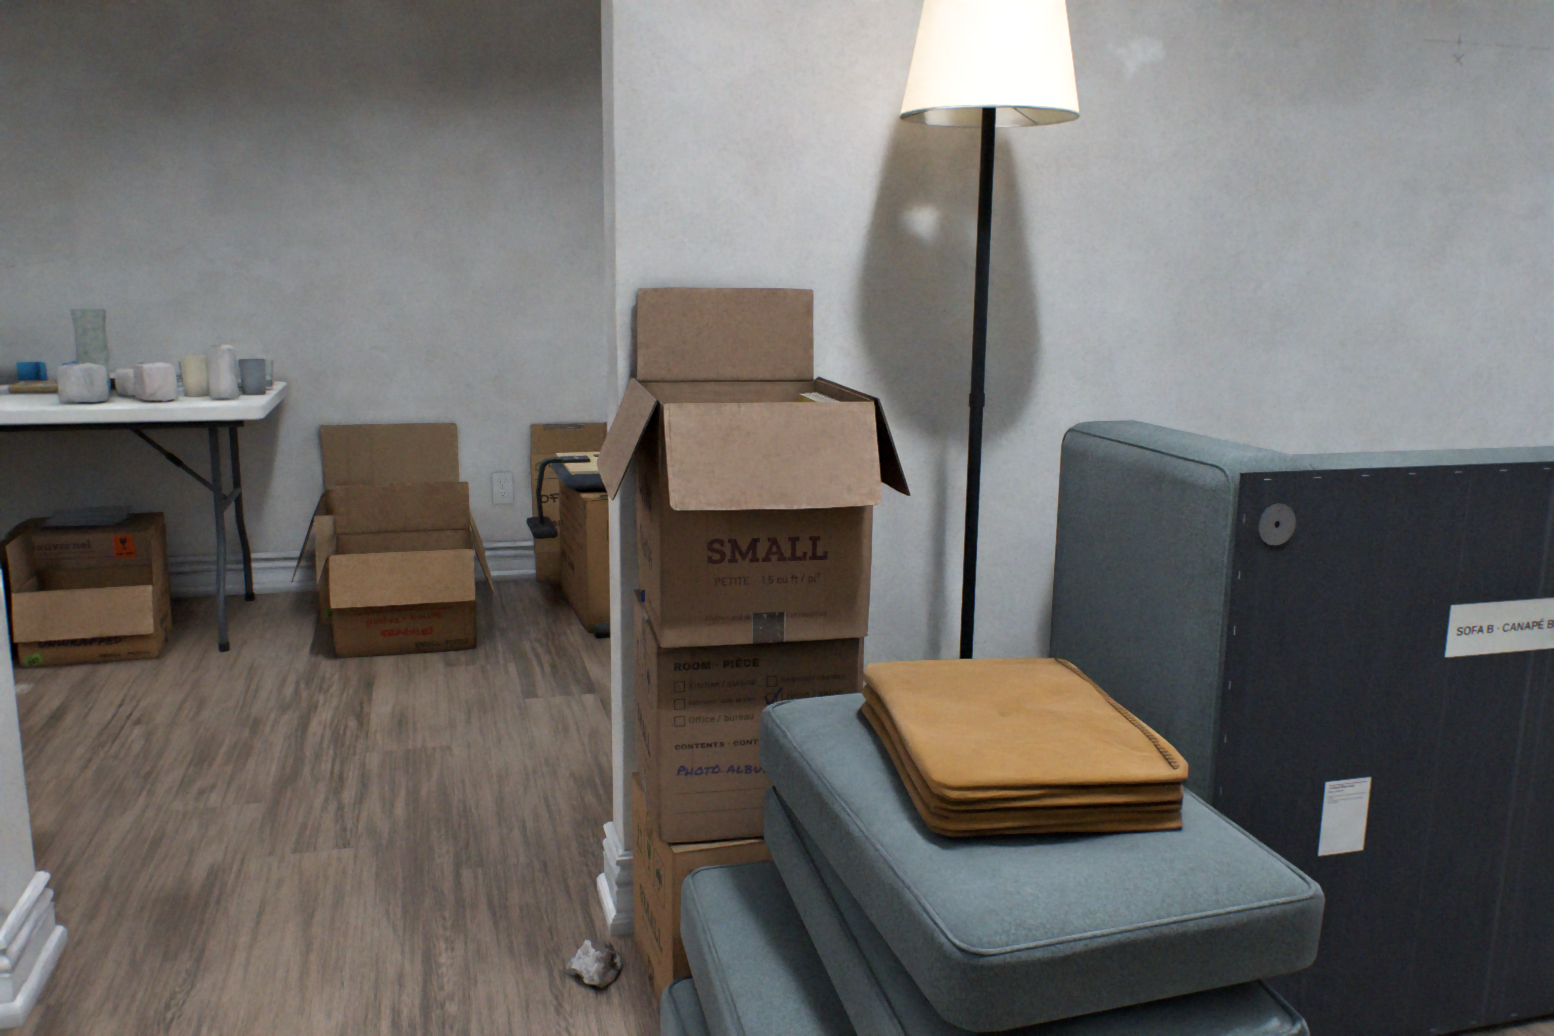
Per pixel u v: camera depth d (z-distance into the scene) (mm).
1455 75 2334
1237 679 1674
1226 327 2306
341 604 3611
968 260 2147
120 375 3735
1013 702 1461
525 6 4298
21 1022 1901
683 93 1967
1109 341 2248
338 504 3900
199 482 4309
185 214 4140
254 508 4373
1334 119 2284
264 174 4181
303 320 4299
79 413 3457
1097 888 1214
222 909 2253
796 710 1631
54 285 4078
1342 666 1717
